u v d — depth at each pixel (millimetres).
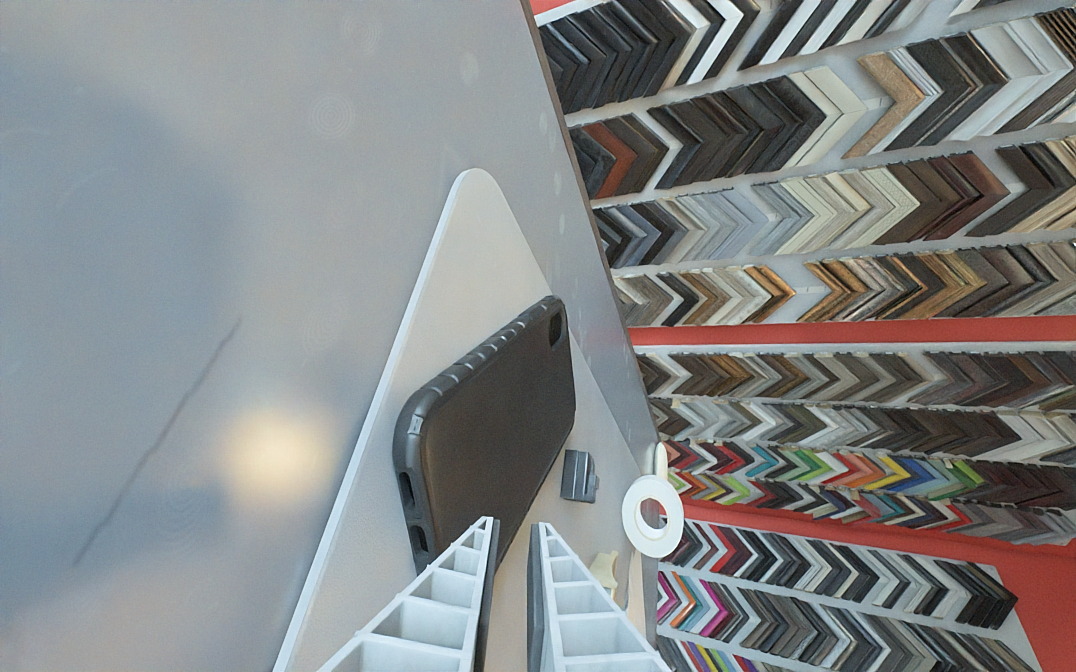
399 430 129
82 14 71
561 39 1125
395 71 144
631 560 496
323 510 113
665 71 1070
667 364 1736
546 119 283
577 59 1142
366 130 131
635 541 450
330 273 117
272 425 100
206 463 87
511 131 231
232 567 91
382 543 127
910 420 1533
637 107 1190
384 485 128
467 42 190
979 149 1016
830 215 1186
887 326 1372
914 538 1950
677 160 1226
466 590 73
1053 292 1136
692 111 1132
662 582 2107
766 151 1143
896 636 1713
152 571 78
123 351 75
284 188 105
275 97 103
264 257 100
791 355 1520
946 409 1474
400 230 144
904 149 1061
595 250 399
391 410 132
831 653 1734
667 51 1087
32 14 66
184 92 85
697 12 1012
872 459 1727
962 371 1349
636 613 512
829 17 941
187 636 83
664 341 1698
